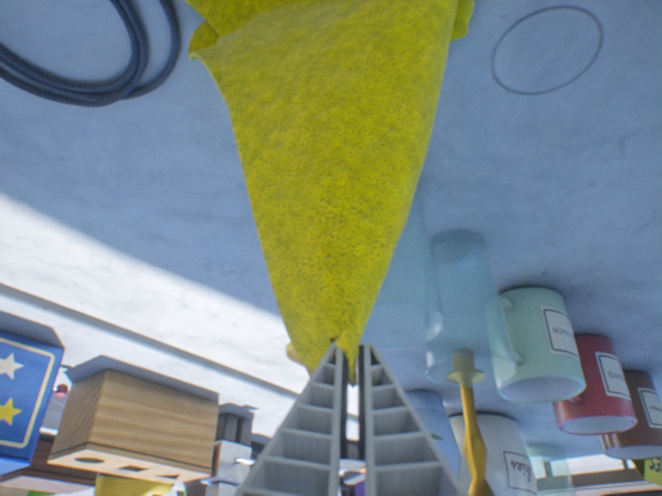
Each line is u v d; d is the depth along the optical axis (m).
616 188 0.445
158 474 0.843
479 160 0.419
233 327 0.669
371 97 0.218
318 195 0.195
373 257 0.186
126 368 0.783
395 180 0.202
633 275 0.554
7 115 0.389
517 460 0.876
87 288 0.593
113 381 0.780
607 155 0.414
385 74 0.224
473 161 0.420
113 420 0.761
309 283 0.182
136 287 0.590
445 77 0.356
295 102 0.227
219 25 0.315
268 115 0.230
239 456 0.933
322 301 0.175
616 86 0.361
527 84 0.360
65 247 0.527
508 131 0.394
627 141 0.402
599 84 0.360
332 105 0.218
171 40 0.336
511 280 0.567
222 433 0.927
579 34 0.330
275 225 0.202
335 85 0.225
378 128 0.211
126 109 0.382
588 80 0.357
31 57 0.349
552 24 0.324
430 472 0.126
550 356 0.529
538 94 0.366
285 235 0.197
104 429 0.747
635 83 0.359
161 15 0.322
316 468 0.124
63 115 0.388
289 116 0.224
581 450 1.107
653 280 0.562
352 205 0.191
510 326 0.558
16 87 0.368
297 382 0.823
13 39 0.338
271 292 0.595
